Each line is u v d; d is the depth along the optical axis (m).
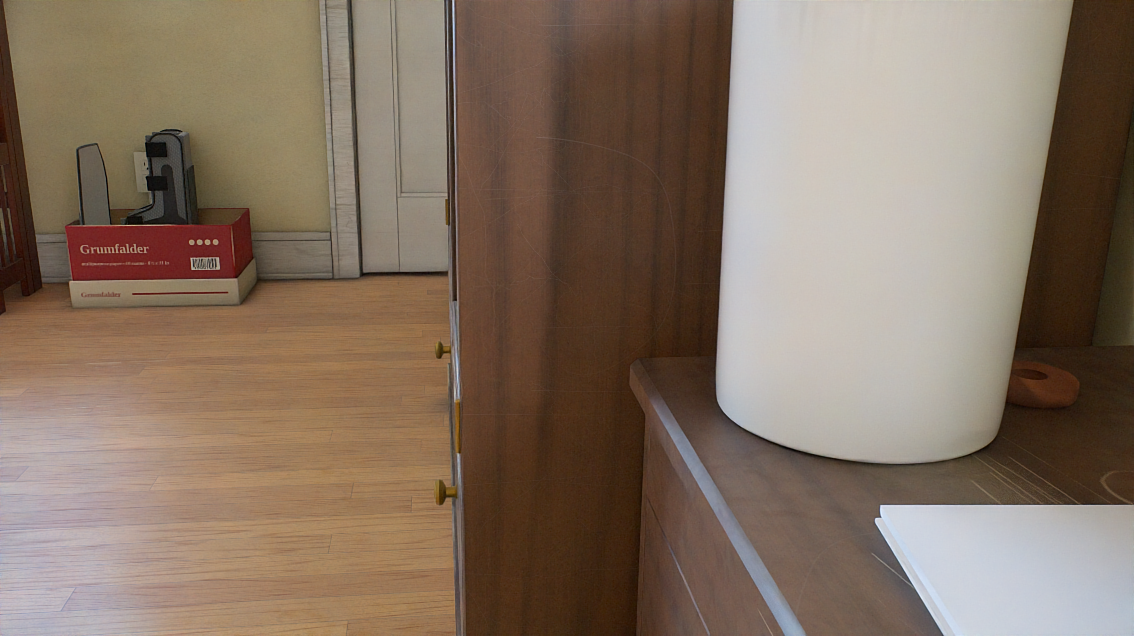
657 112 0.778
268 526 1.464
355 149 2.843
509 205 0.784
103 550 1.387
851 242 0.537
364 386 2.046
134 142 2.756
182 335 2.359
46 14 2.632
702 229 0.811
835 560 0.468
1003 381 0.587
